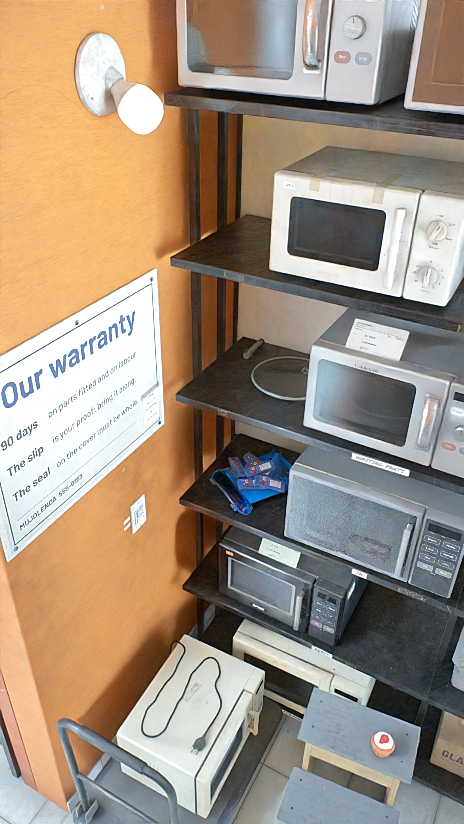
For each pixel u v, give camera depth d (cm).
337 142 189.3
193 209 183.9
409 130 132.6
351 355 167.8
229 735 217.8
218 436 246.9
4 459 149.8
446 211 139.1
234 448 253.0
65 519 179.9
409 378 162.3
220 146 187.8
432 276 146.3
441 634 236.8
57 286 150.0
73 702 214.5
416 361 165.3
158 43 156.8
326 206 151.5
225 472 235.2
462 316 149.7
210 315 221.7
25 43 122.8
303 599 225.0
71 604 195.7
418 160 165.5
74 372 163.5
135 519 213.9
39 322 148.1
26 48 123.3
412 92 129.9
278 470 237.0
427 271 144.9
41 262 143.2
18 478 156.1
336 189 148.0
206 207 198.8
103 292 165.8
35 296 144.6
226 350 241.1
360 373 169.2
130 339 181.4
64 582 188.7
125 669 243.1
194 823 218.8
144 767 171.2
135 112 137.3
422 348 171.2
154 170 170.0
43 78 129.0
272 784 245.3
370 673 224.1
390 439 174.6
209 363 231.6
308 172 158.9
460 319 148.4
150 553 233.6
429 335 177.6
